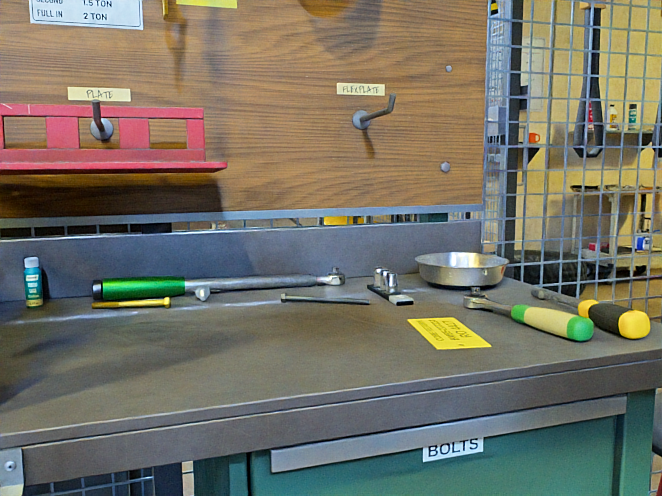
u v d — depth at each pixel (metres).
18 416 0.478
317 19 0.968
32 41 0.846
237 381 0.552
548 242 5.506
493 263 1.009
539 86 5.253
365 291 0.935
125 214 0.914
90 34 0.868
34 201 0.873
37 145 0.865
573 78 5.362
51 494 1.045
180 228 4.454
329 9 0.972
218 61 0.928
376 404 0.542
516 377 0.587
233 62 0.935
